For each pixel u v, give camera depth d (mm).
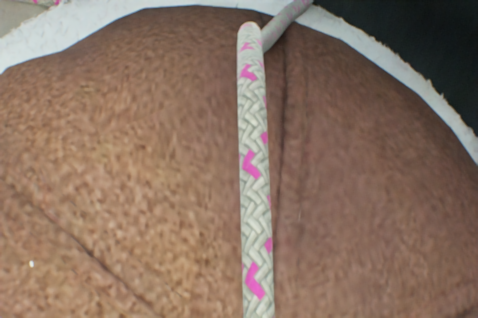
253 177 153
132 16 326
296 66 306
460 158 324
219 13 323
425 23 448
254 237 149
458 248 300
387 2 447
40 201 278
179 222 272
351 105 305
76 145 283
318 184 286
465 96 445
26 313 267
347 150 294
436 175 308
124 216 273
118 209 274
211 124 286
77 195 276
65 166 281
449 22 449
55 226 274
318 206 283
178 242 271
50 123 290
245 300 146
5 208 280
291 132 291
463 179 317
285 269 275
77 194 276
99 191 276
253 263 147
